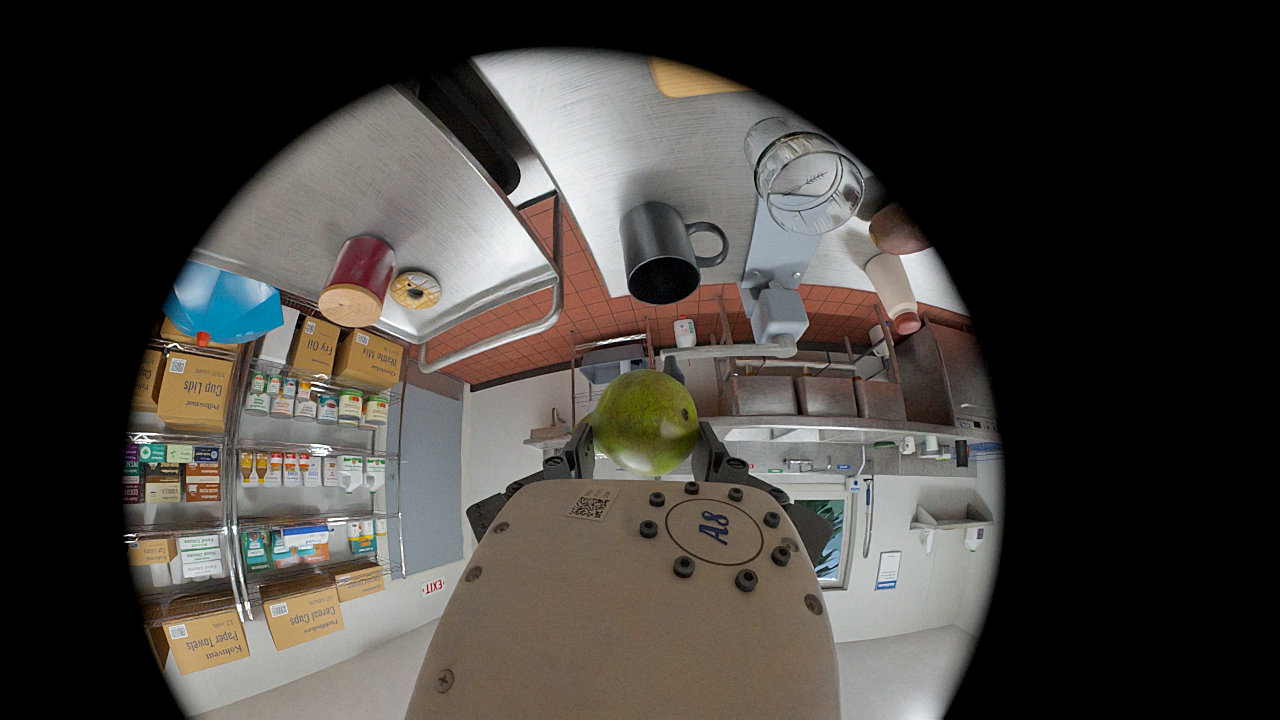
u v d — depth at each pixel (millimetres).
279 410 984
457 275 380
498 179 310
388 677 1358
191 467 531
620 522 68
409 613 2053
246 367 639
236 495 837
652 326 1696
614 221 213
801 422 1033
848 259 150
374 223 217
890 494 1156
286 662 982
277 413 976
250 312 306
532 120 90
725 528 59
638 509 72
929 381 653
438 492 2457
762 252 205
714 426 1244
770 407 1166
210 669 483
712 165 115
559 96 67
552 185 384
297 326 1070
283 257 193
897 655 822
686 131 86
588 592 51
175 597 407
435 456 2415
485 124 166
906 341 767
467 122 192
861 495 1296
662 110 71
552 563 60
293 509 1213
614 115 83
